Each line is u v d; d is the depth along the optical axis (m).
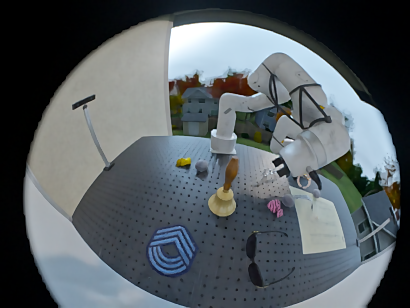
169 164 0.412
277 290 0.169
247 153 0.520
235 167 0.197
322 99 0.060
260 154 0.535
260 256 0.229
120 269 0.166
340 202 0.395
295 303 0.132
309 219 0.302
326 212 0.329
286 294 0.159
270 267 0.210
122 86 0.345
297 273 0.190
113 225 0.232
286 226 0.283
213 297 0.171
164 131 1.346
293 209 0.325
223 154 0.486
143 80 0.497
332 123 0.069
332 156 0.094
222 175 0.392
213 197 0.303
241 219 0.290
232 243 0.248
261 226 0.280
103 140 0.473
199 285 0.182
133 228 0.245
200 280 0.189
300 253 0.227
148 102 0.768
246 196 0.342
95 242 0.183
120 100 0.429
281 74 0.089
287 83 0.096
